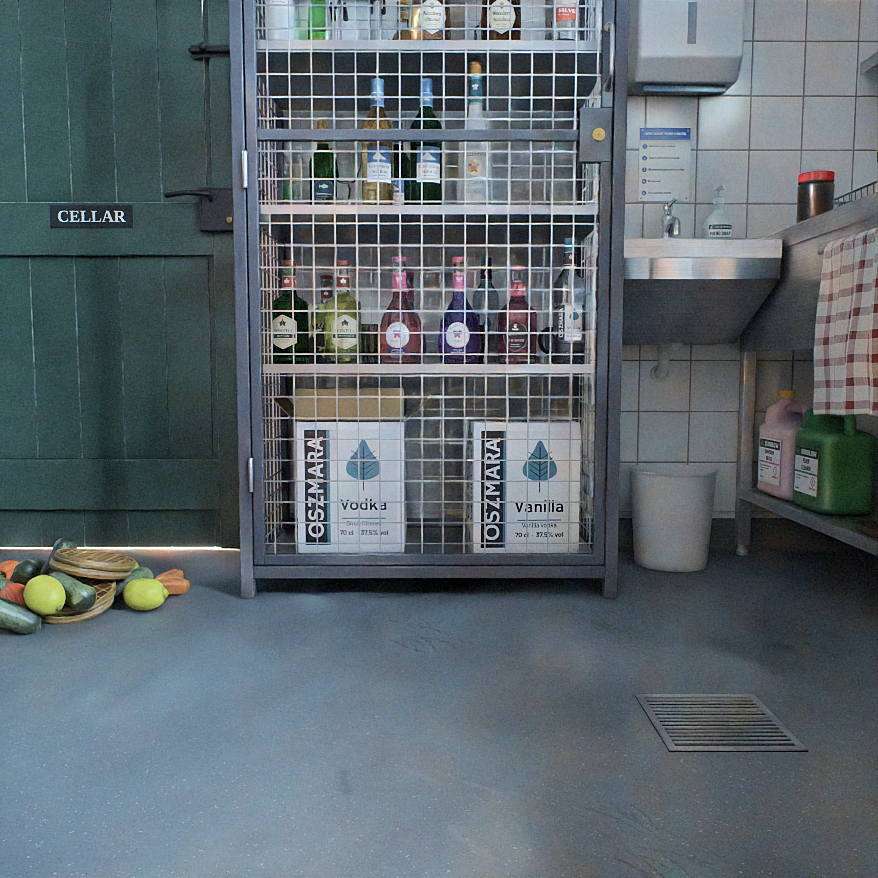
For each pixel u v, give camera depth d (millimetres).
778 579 2123
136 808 1016
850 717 1283
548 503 1927
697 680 1434
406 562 1931
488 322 2266
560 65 1955
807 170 2357
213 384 2415
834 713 1298
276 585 2060
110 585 1838
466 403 2420
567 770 1113
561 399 2420
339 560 1930
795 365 2408
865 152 2353
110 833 961
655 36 2196
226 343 2383
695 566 2202
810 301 1900
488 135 1844
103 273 2385
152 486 2420
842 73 2333
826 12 2318
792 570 2218
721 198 2287
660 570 2208
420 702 1339
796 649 1593
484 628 1720
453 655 1558
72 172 2359
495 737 1212
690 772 1108
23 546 2457
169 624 1745
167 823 982
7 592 1731
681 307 2104
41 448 2430
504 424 2016
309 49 1859
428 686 1406
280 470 2341
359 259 2381
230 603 1902
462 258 1960
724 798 1041
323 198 2229
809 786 1071
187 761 1137
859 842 944
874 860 910
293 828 972
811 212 2044
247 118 1838
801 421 2215
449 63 1942
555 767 1121
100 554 1924
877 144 2351
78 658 1540
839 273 1627
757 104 2340
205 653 1568
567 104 2243
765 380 2411
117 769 1114
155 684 1414
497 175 2361
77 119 2345
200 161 2357
